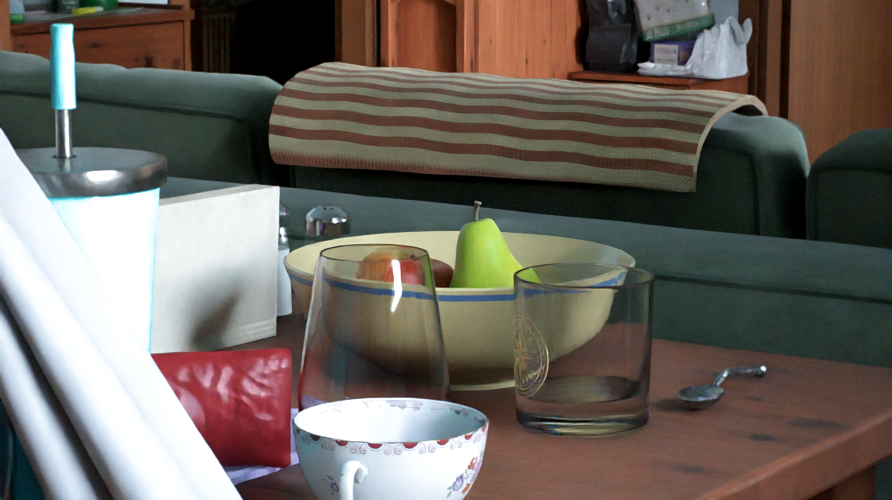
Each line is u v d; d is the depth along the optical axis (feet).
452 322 4.847
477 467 3.915
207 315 5.407
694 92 6.658
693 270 5.876
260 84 7.502
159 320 5.280
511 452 4.532
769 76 24.402
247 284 5.504
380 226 6.418
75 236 3.788
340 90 7.086
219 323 5.444
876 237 6.259
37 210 3.577
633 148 6.502
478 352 4.886
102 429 3.380
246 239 5.479
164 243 5.258
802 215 6.553
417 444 3.801
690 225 6.546
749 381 5.151
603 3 23.881
